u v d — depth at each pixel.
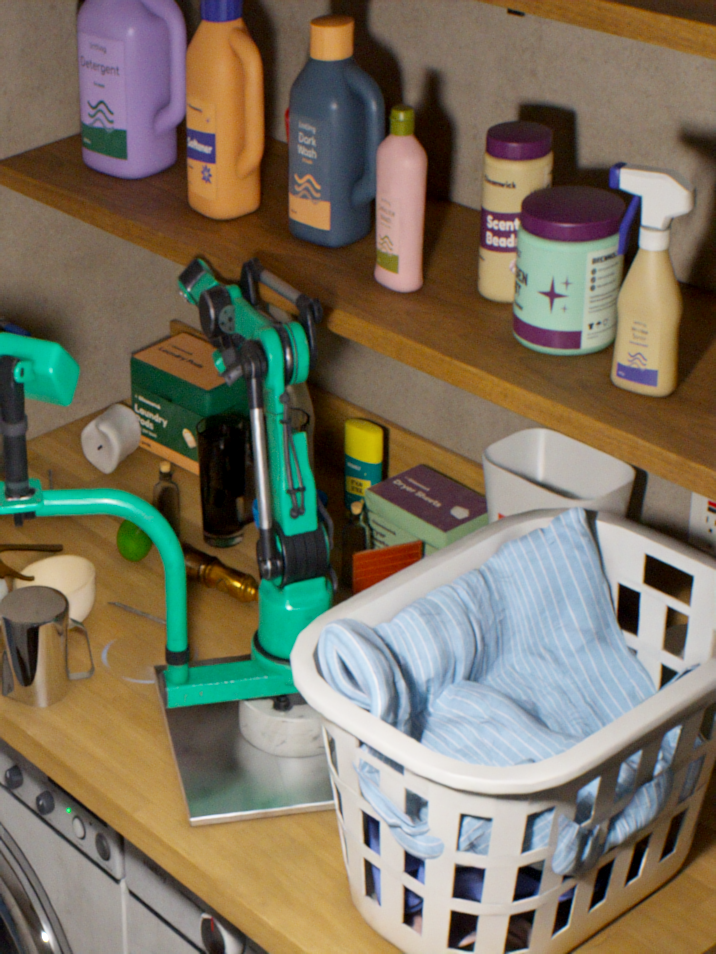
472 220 2.714
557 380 2.293
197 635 2.750
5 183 3.059
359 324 2.480
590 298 2.308
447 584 2.295
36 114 3.095
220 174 2.756
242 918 2.288
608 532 2.331
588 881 2.112
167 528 2.373
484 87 2.678
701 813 2.341
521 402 2.289
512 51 2.620
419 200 2.484
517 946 2.160
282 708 2.471
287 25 2.963
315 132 2.618
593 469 2.633
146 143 2.928
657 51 2.431
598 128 2.538
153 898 2.583
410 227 2.495
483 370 2.330
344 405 3.071
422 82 2.769
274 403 2.377
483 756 2.200
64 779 2.543
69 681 2.681
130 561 2.931
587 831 2.051
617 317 2.347
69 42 3.090
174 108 2.883
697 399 2.225
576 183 2.593
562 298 2.311
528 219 2.316
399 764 2.161
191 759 2.490
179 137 3.092
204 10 2.702
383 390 3.011
